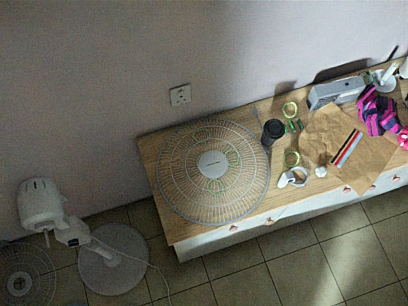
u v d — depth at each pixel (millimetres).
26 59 1018
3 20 885
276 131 1482
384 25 1461
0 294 2191
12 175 1572
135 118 1481
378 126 1581
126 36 1063
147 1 974
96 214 2366
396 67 1583
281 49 1378
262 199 1524
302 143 1606
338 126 1633
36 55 1017
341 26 1370
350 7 1284
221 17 1120
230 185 1483
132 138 1623
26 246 2299
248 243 2303
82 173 1775
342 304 2183
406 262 2263
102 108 1345
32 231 2279
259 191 1497
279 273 2242
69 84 1169
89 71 1145
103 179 1920
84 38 1018
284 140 1613
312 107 1625
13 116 1221
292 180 1409
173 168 1570
